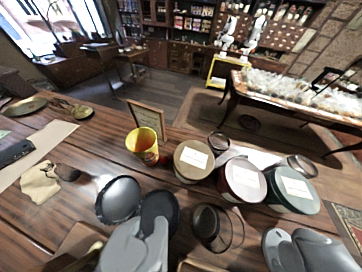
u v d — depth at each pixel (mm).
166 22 2395
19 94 451
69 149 322
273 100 1054
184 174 236
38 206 218
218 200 273
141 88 2360
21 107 422
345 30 1788
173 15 2415
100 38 2400
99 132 382
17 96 475
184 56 2818
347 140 1743
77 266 130
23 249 173
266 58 2212
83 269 152
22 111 407
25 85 461
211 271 173
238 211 259
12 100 451
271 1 1821
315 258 139
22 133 340
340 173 1352
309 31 1957
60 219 210
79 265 133
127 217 216
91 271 155
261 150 1498
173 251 200
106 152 332
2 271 153
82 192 250
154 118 283
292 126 1998
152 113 269
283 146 1598
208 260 195
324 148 1668
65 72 1940
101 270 72
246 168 260
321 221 255
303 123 2124
